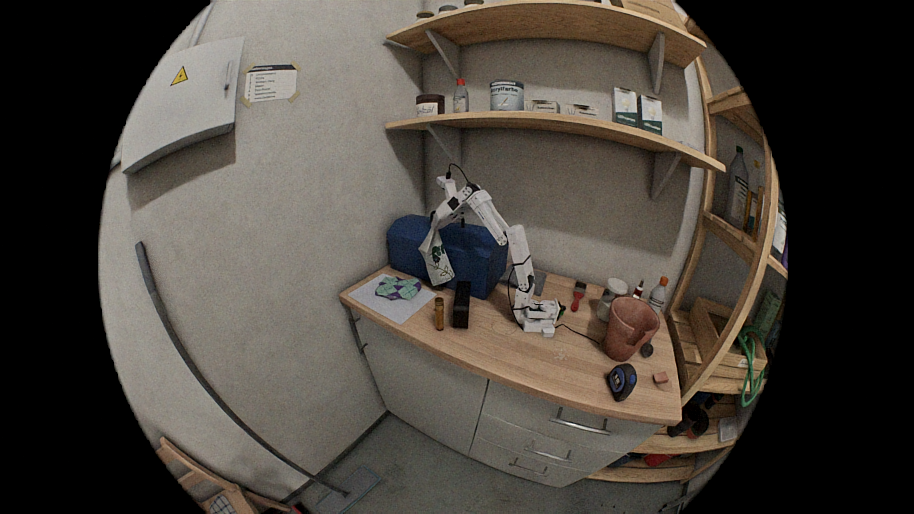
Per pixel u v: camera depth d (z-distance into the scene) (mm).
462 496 676
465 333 554
